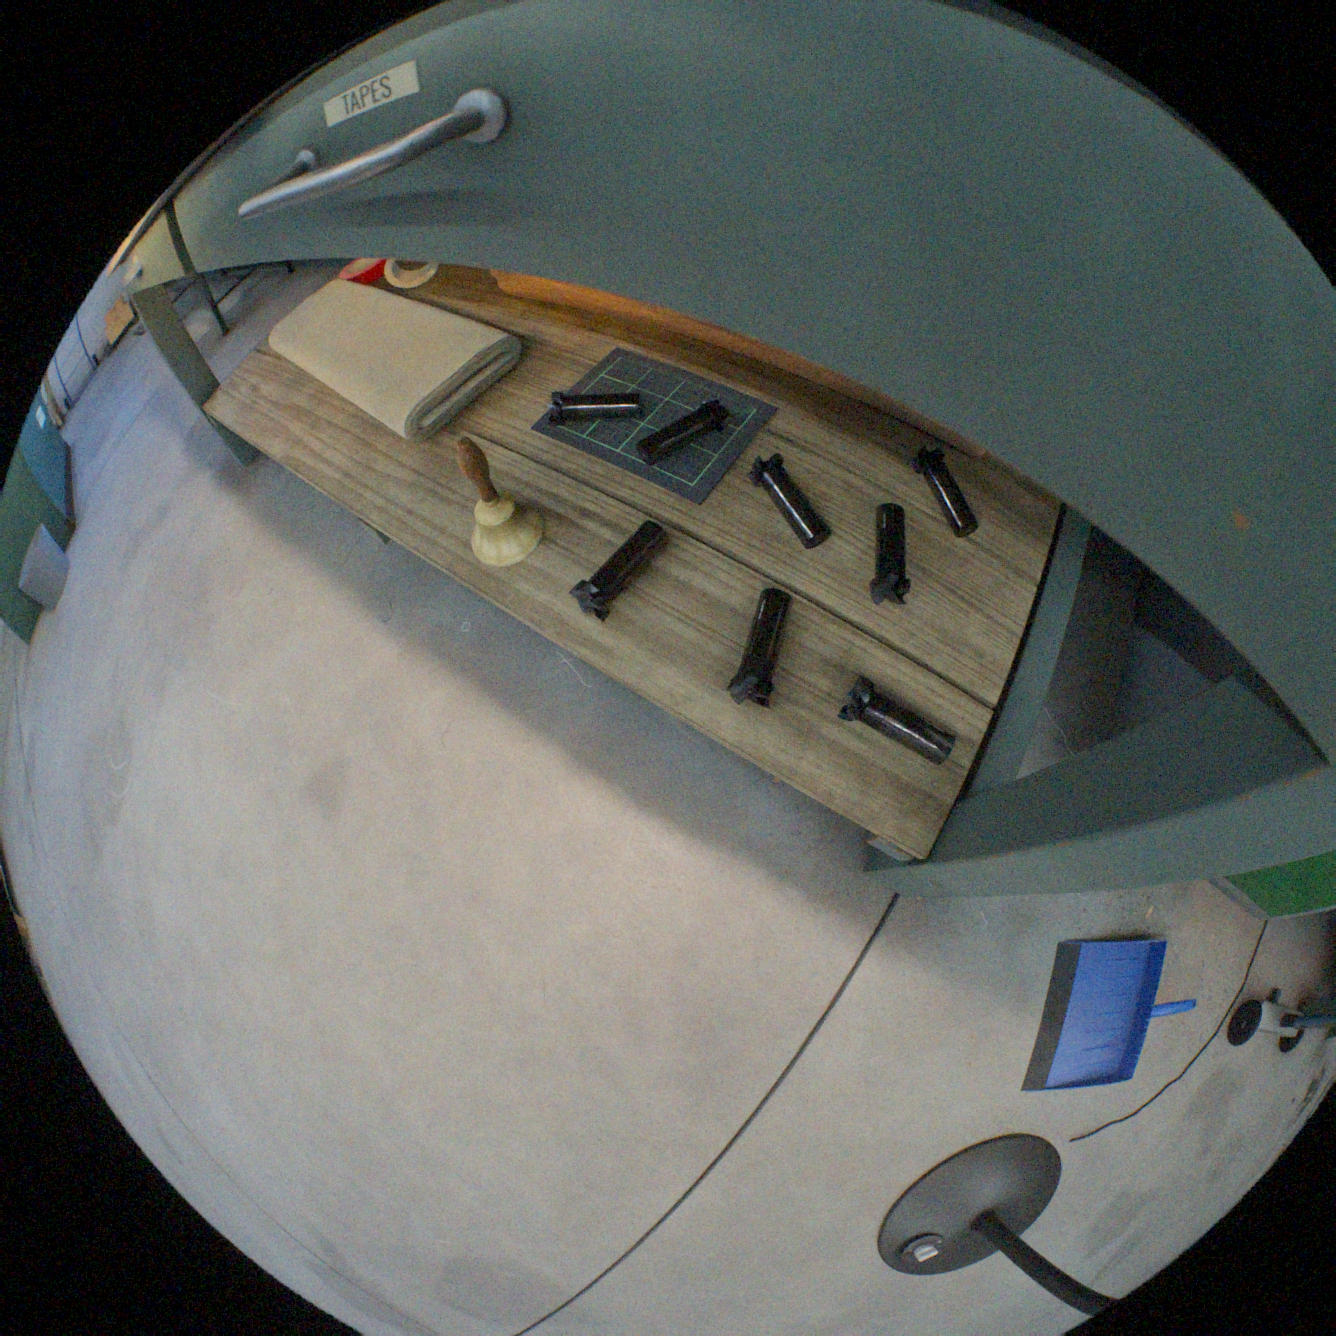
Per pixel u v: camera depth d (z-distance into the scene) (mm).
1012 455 111
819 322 110
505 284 707
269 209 77
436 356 629
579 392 676
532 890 721
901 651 584
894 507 592
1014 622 590
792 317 112
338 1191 506
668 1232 551
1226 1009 625
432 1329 352
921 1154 596
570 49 54
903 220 76
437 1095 612
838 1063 653
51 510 754
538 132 82
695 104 66
